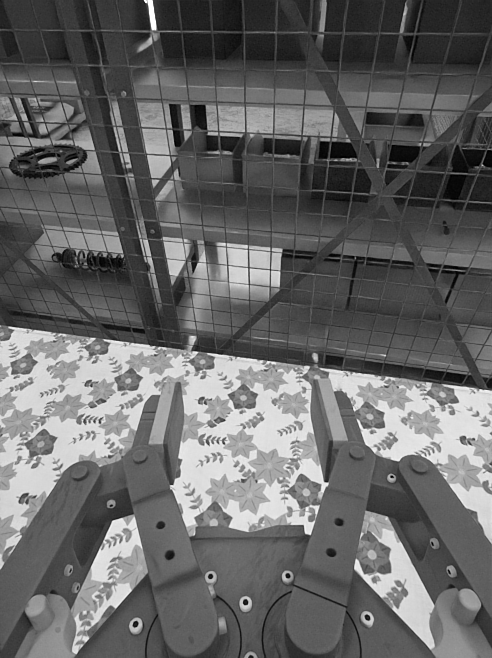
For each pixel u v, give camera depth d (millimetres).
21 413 773
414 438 712
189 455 703
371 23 790
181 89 773
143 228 2553
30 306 1324
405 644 94
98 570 586
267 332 1210
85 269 1425
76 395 798
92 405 781
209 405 772
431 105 704
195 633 90
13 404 788
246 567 110
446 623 103
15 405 786
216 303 1305
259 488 660
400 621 99
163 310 1197
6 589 106
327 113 3812
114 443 724
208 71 828
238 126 3662
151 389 802
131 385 810
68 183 1166
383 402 764
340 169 994
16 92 845
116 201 972
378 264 1140
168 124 3750
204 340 1397
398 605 545
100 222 1029
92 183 1161
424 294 1165
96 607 555
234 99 765
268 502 644
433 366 1125
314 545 108
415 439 710
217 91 761
